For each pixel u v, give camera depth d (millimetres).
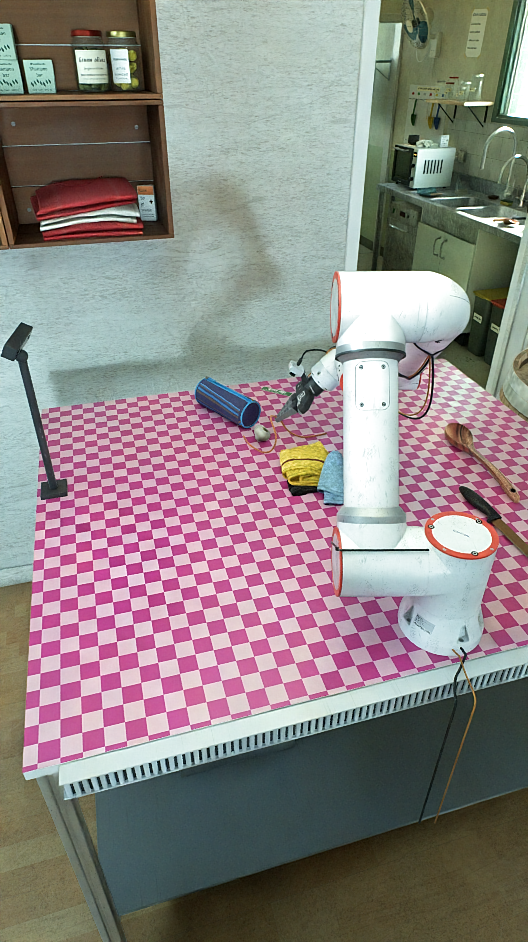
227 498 1385
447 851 1593
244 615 1091
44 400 2034
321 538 1268
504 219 3772
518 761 1562
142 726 908
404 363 1214
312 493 1401
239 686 966
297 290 2072
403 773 1536
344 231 2004
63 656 1016
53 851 1595
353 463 959
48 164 1652
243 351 2143
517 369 1894
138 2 1487
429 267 4604
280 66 1688
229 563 1205
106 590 1143
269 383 1885
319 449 1468
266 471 1477
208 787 1507
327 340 2214
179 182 1779
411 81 5461
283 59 1681
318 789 1503
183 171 1766
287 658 1012
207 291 1985
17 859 1579
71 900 1501
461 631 1008
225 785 1511
